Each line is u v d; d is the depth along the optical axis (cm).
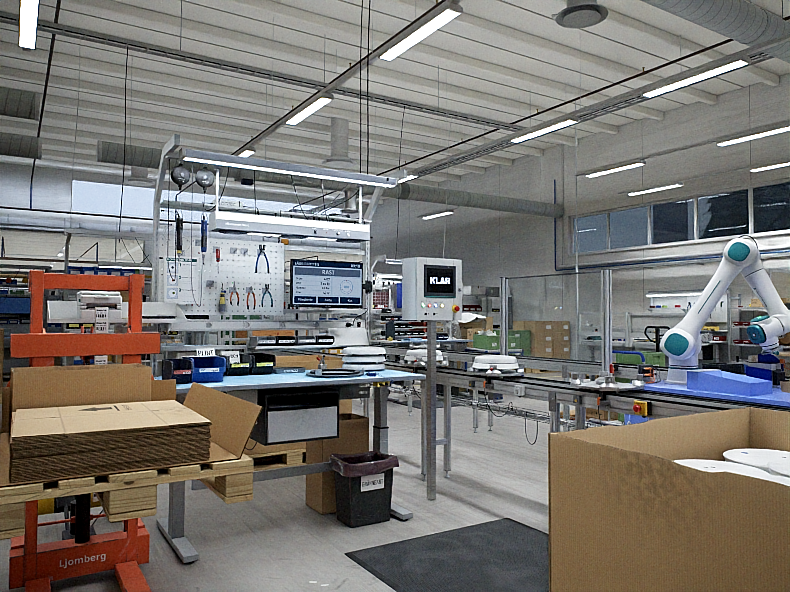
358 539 373.5
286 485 492.2
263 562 337.9
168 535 364.8
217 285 415.9
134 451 206.4
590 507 187.3
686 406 311.5
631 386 361.1
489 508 435.2
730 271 398.4
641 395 360.6
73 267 792.3
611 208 1465.5
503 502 449.5
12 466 188.4
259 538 374.4
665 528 165.8
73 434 197.2
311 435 376.8
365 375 404.8
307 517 414.0
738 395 362.5
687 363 421.5
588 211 1523.9
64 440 195.8
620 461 178.5
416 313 442.2
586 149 1533.9
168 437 212.4
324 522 404.1
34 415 230.6
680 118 1318.8
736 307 1163.0
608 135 1478.0
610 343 396.5
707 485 155.8
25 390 248.8
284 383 360.6
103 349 307.8
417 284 442.9
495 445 649.6
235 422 241.0
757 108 1182.2
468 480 509.7
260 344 415.4
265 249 434.3
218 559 341.8
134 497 202.1
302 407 379.6
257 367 403.3
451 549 355.5
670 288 1329.3
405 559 340.5
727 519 151.6
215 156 367.7
